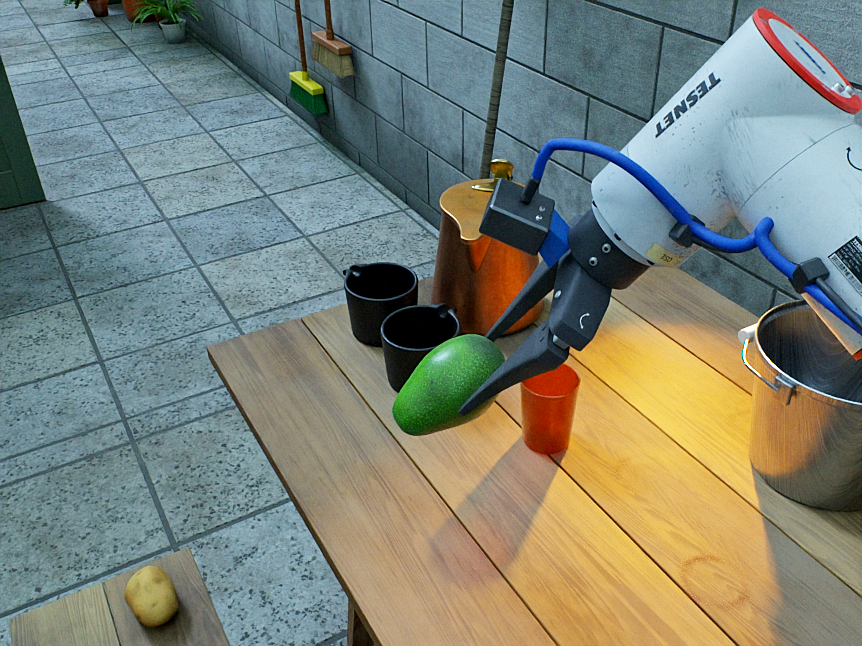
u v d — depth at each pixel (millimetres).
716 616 844
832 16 1478
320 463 1037
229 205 3318
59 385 2391
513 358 582
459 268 1204
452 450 1051
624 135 2044
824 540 920
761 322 969
